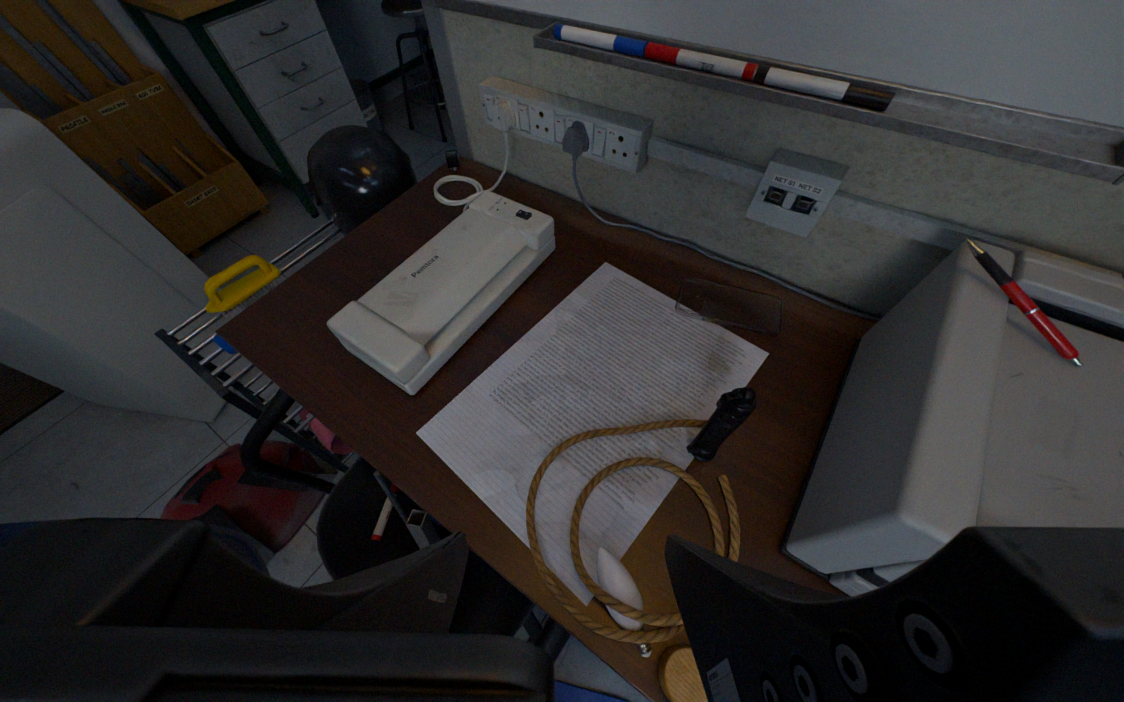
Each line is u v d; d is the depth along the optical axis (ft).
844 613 0.189
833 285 2.017
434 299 1.869
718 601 0.323
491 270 2.026
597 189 2.465
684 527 1.498
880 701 0.168
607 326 2.025
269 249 6.251
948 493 0.920
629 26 1.688
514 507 1.570
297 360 2.018
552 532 1.513
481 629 2.219
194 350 2.727
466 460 1.685
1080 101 1.149
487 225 2.137
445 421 1.788
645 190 2.268
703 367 1.865
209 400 4.428
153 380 3.834
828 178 1.581
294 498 3.595
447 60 2.420
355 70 7.920
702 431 1.441
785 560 1.421
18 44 4.683
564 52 1.720
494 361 1.949
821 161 1.637
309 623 0.205
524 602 2.289
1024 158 1.152
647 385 1.830
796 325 1.966
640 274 2.207
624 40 1.634
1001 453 1.025
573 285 2.191
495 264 2.041
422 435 1.757
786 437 1.663
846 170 1.596
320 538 2.541
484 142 2.751
